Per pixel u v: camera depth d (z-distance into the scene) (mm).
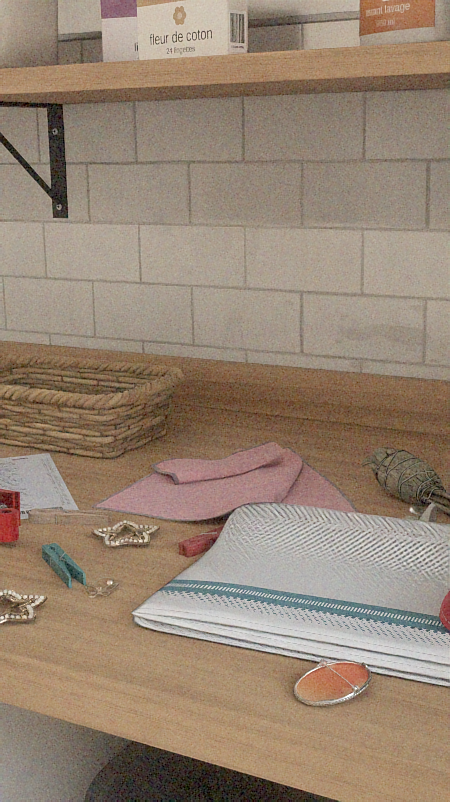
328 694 627
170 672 663
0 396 1135
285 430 1216
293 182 1221
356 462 1089
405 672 651
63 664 675
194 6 1019
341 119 1178
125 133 1314
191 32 1028
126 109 1306
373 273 1199
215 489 1008
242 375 1289
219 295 1300
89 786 875
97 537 894
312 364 1259
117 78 1025
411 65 888
